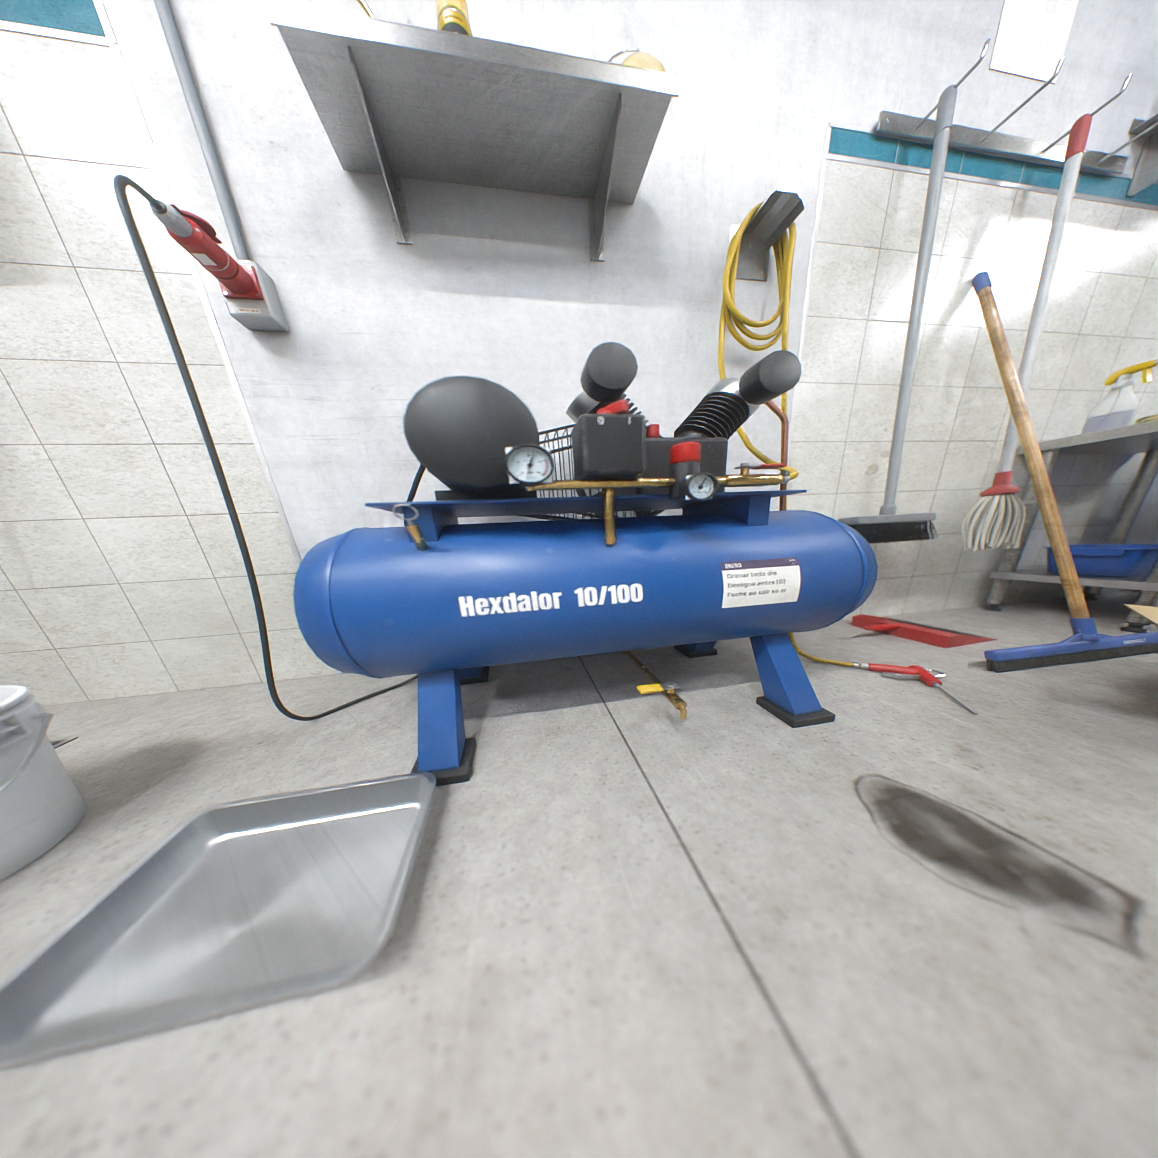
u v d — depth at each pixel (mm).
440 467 387
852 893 305
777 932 279
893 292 838
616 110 530
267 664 569
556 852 359
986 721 550
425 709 501
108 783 505
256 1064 221
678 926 287
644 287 740
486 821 403
